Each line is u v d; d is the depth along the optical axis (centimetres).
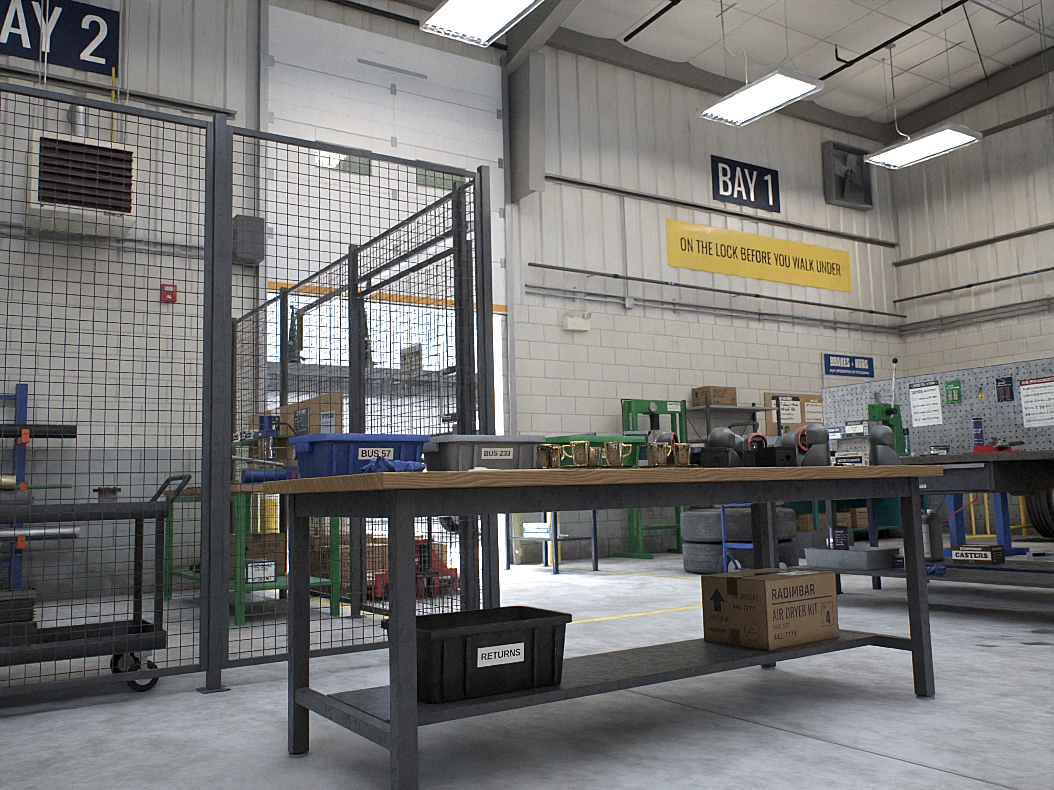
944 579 521.5
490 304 467.9
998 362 1286.5
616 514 1077.6
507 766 260.0
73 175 712.3
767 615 318.4
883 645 340.6
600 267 1108.9
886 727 289.9
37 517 359.6
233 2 892.2
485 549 451.9
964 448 574.9
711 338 1194.6
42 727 321.4
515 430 1002.2
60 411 770.0
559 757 267.3
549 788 239.7
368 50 958.5
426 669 251.1
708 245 1209.8
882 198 1430.9
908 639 332.3
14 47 781.2
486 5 811.7
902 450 567.5
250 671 415.2
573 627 521.0
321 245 905.7
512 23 840.2
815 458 306.8
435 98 996.7
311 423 662.4
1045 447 533.5
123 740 300.6
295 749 274.8
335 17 952.6
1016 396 548.8
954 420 581.2
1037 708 308.3
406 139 971.4
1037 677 356.1
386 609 562.7
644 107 1175.2
